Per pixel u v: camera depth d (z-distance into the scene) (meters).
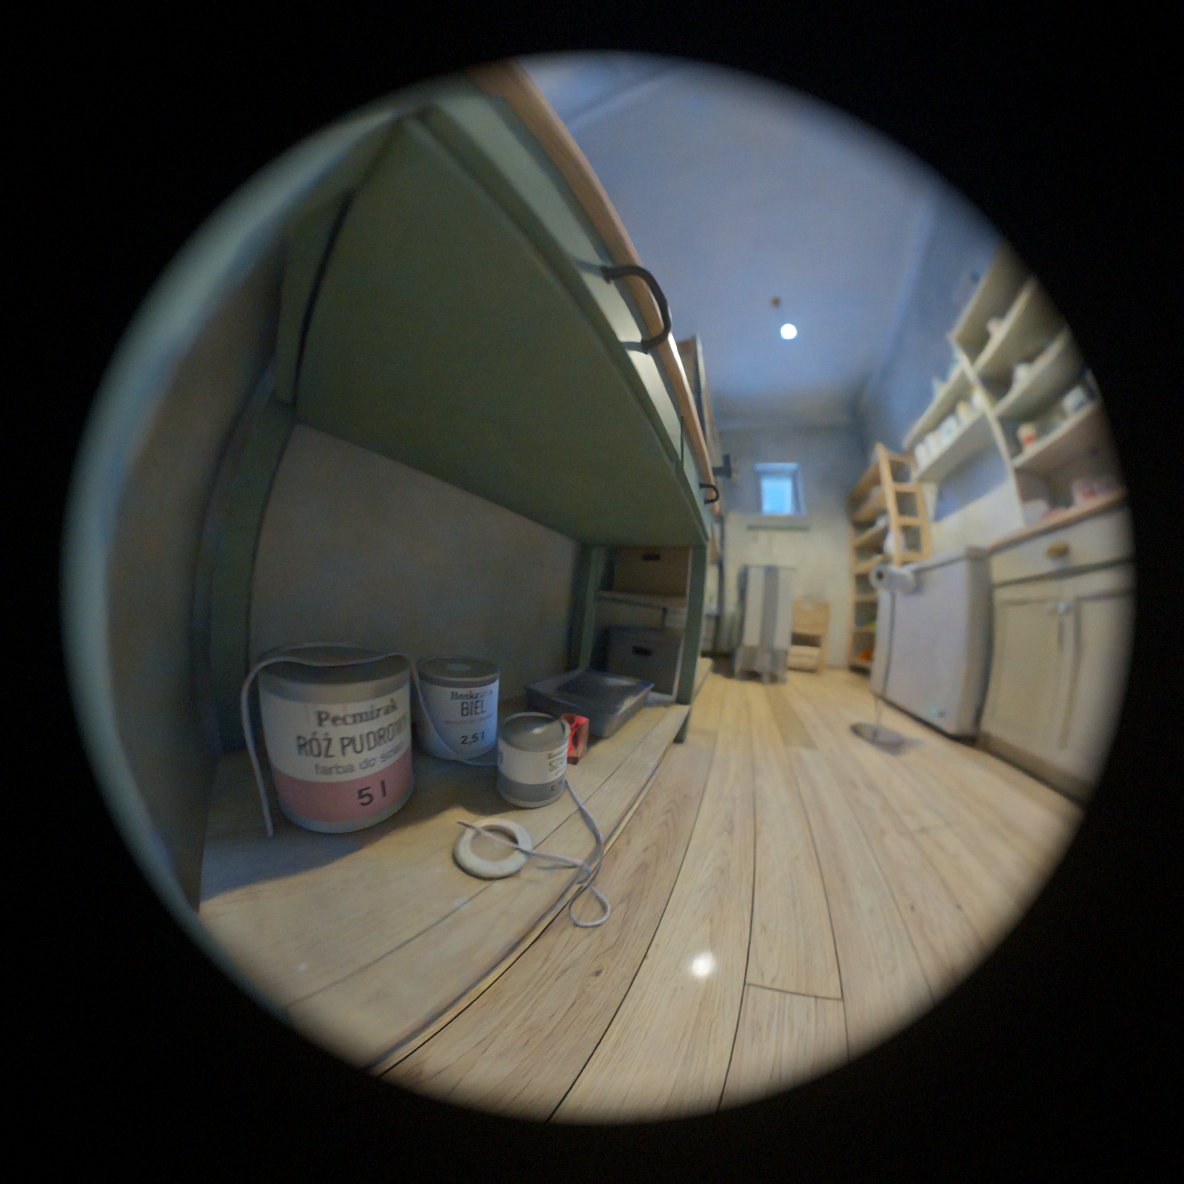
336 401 0.223
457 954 0.084
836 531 2.289
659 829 0.404
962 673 0.488
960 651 0.517
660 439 0.349
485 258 0.101
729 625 2.828
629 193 0.686
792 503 2.668
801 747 0.704
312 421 0.249
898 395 1.219
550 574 0.967
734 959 0.131
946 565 0.635
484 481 0.514
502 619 0.778
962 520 0.819
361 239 0.059
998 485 0.498
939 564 0.682
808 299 1.119
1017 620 0.296
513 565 0.805
